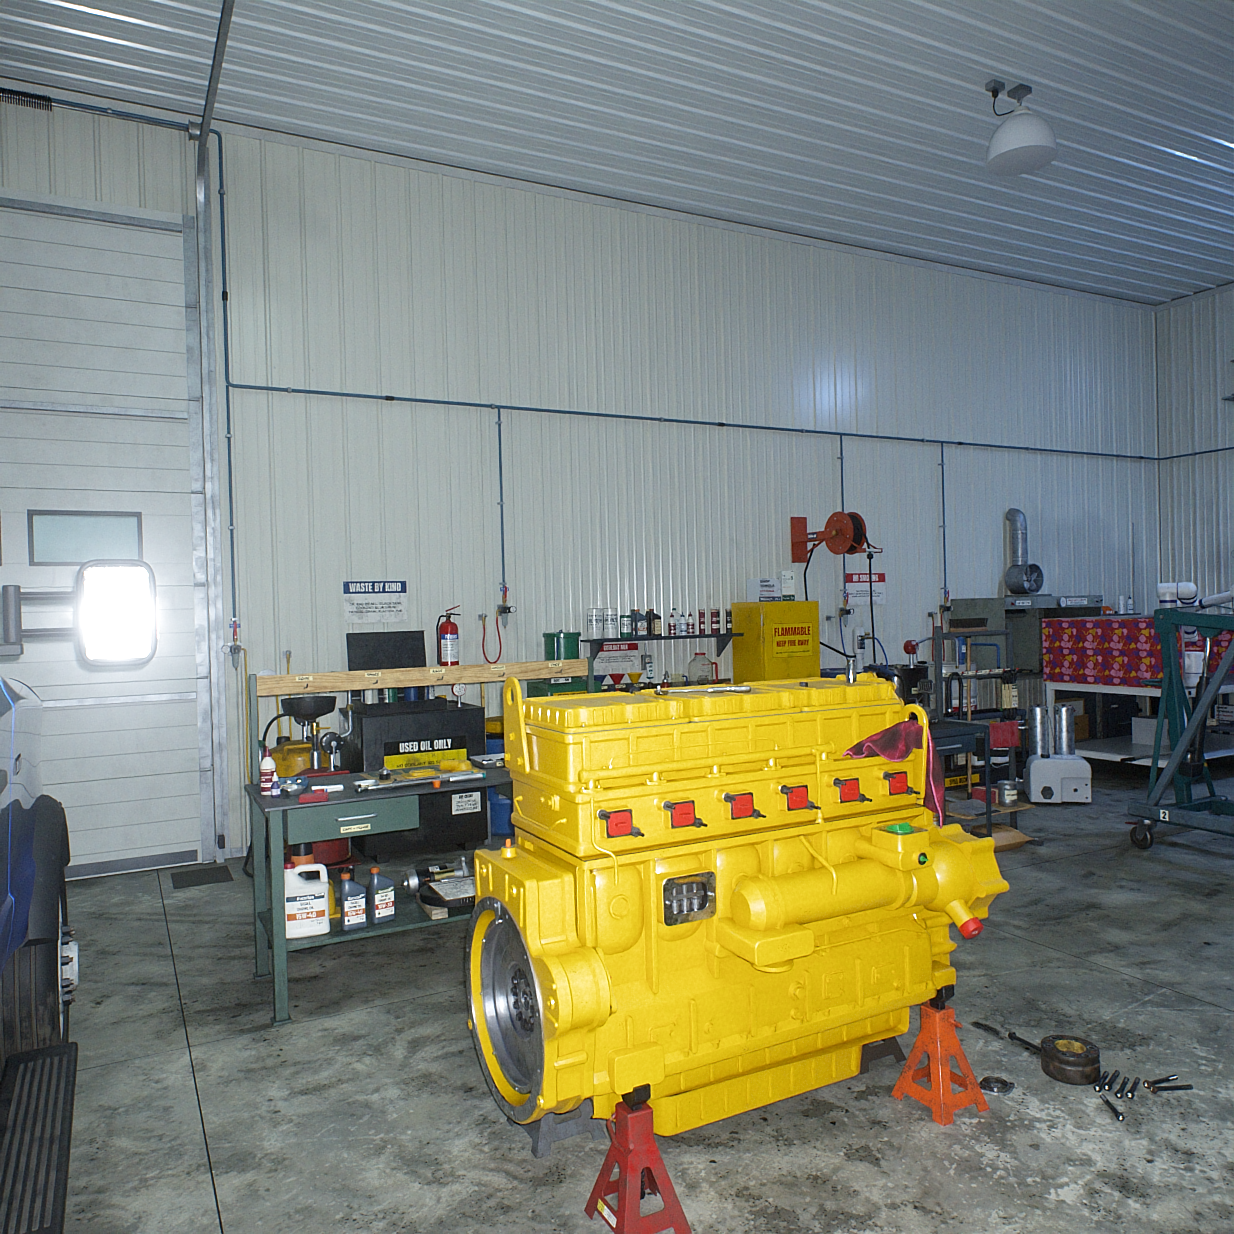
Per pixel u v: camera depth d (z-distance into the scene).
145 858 6.192
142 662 2.680
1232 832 5.560
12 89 5.807
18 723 2.801
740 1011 2.685
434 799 6.383
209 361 6.430
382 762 6.223
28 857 2.986
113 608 2.655
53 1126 2.207
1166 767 5.915
